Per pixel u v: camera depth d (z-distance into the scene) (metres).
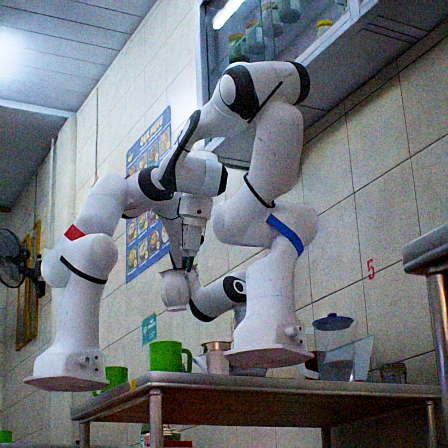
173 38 4.539
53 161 6.513
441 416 2.323
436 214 2.454
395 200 2.638
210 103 2.037
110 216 2.266
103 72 5.575
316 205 3.051
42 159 6.793
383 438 2.539
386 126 2.726
